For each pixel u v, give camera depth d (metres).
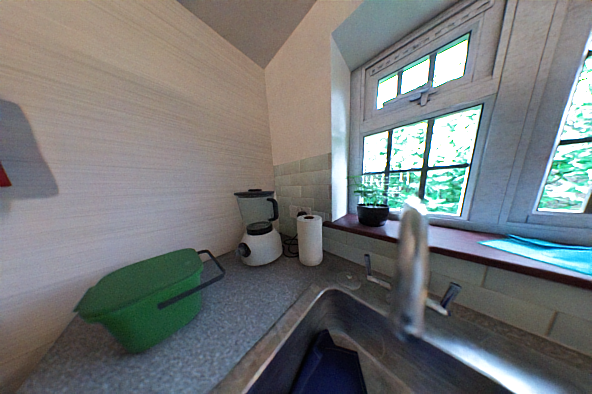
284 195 0.655
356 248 0.429
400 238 0.115
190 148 0.418
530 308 0.221
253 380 0.178
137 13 0.320
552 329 0.211
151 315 0.209
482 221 0.340
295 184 0.582
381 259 0.380
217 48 0.451
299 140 0.521
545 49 0.252
